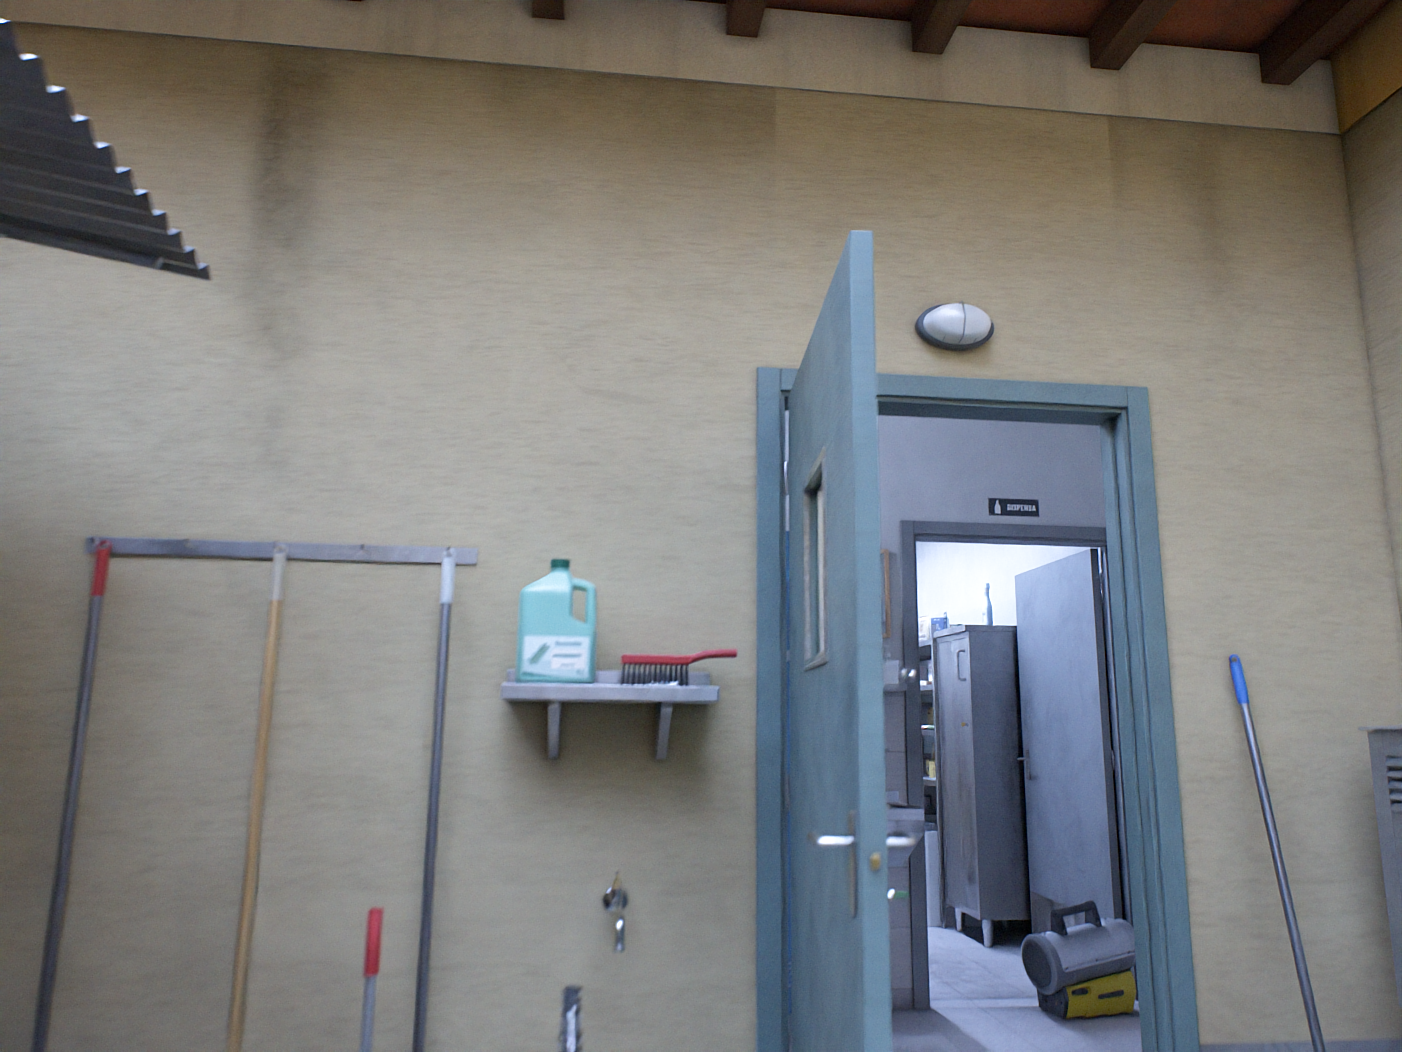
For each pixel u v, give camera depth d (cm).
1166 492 281.8
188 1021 227.7
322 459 255.5
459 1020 234.3
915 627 477.5
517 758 247.2
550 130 280.6
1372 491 289.6
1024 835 581.6
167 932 230.6
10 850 230.0
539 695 231.0
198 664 242.6
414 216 271.1
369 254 267.5
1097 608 505.5
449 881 239.9
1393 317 288.9
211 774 238.2
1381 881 267.4
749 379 273.5
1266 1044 255.5
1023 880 576.5
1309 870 265.6
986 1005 452.2
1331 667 277.6
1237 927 260.4
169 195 264.1
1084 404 282.4
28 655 238.4
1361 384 296.0
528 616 237.5
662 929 243.5
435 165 274.6
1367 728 259.0
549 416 264.9
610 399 267.7
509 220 274.0
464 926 238.4
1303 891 264.3
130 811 234.6
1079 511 500.6
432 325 265.8
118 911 230.3
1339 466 289.9
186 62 271.7
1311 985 259.8
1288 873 264.8
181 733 239.1
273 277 263.1
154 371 254.8
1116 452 286.5
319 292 263.8
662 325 273.5
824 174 288.3
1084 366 286.3
